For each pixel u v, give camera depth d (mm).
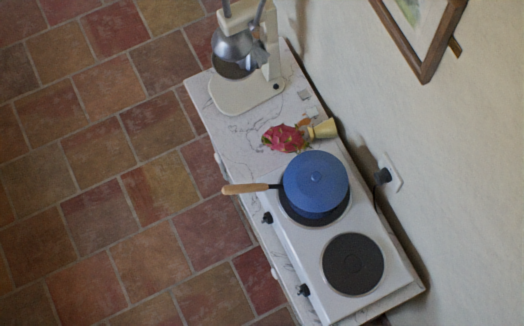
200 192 2545
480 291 1254
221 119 1713
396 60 1131
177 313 2390
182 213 2517
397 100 1215
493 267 1137
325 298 1486
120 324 2378
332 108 1693
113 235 2490
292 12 1641
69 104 2676
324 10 1388
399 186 1418
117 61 2741
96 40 2776
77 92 2696
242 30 1423
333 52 1462
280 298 2404
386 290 1491
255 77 1738
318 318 1540
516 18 737
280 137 1609
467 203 1118
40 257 2464
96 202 2534
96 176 2570
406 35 1032
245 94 1722
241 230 2492
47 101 2681
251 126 1706
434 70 994
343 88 1516
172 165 2583
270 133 1609
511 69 795
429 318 1719
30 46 2769
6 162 2595
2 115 2662
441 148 1118
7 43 2774
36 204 2534
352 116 1550
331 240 1527
